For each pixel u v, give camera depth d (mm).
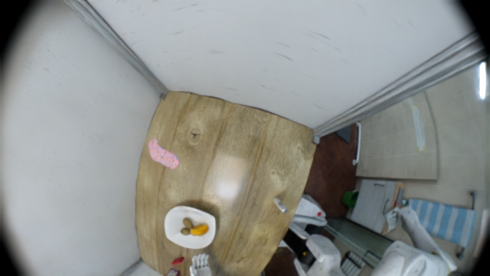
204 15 130
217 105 534
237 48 223
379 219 472
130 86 310
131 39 152
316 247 384
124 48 169
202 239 428
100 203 218
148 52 236
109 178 291
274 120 523
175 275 361
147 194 488
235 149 511
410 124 372
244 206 482
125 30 108
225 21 146
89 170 179
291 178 493
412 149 346
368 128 1129
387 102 119
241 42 201
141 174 501
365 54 92
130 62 239
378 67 91
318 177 1278
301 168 497
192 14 124
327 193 1250
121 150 362
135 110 397
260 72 297
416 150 295
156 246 444
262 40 184
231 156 507
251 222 473
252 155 507
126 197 405
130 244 361
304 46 162
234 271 430
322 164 1295
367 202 729
